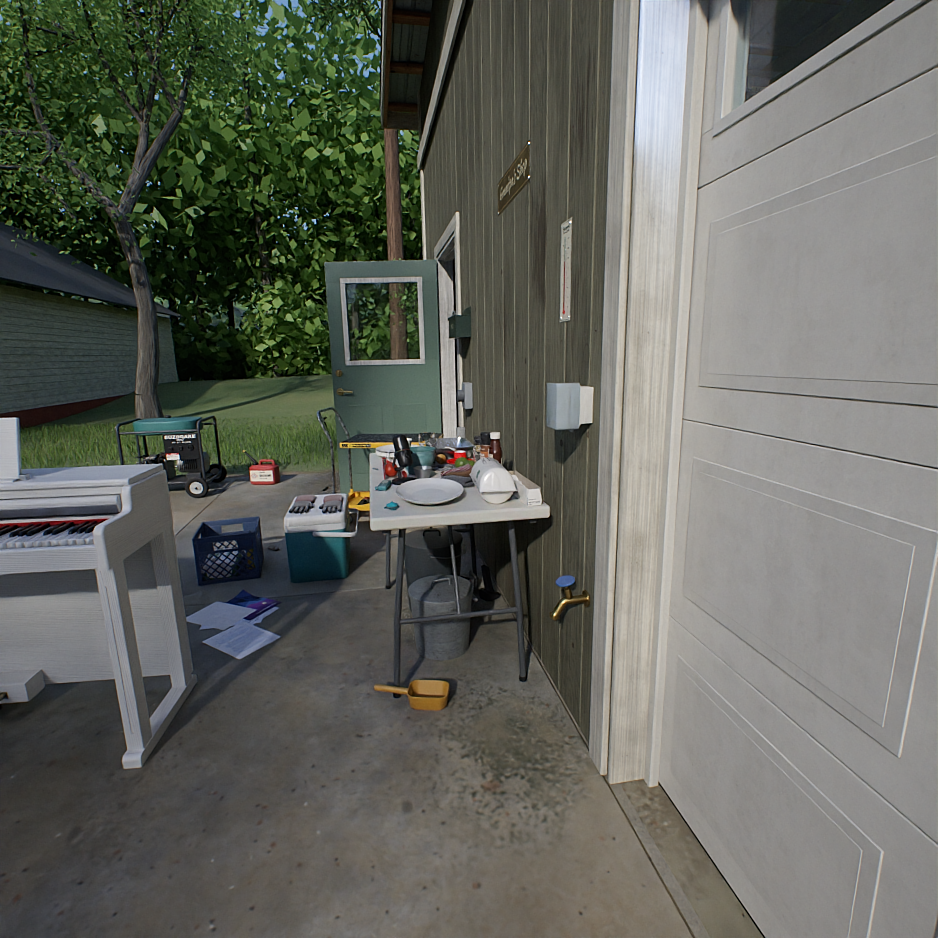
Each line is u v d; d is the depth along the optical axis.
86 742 1.765
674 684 1.420
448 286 4.506
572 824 1.420
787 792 1.030
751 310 1.058
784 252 0.967
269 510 4.440
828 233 0.874
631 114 1.195
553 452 1.869
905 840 0.800
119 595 1.572
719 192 1.138
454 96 3.344
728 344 1.132
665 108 1.186
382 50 4.443
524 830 1.405
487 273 2.714
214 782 1.587
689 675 1.342
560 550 1.854
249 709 1.915
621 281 1.269
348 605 2.705
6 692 1.895
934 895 0.761
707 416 1.222
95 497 1.663
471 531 2.907
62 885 1.283
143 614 1.975
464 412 3.624
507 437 2.499
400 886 1.263
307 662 2.204
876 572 0.821
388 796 1.523
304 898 1.240
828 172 0.871
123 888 1.272
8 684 1.884
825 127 0.872
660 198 1.225
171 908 1.223
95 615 1.956
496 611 1.969
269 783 1.579
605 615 1.460
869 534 0.830
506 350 2.427
